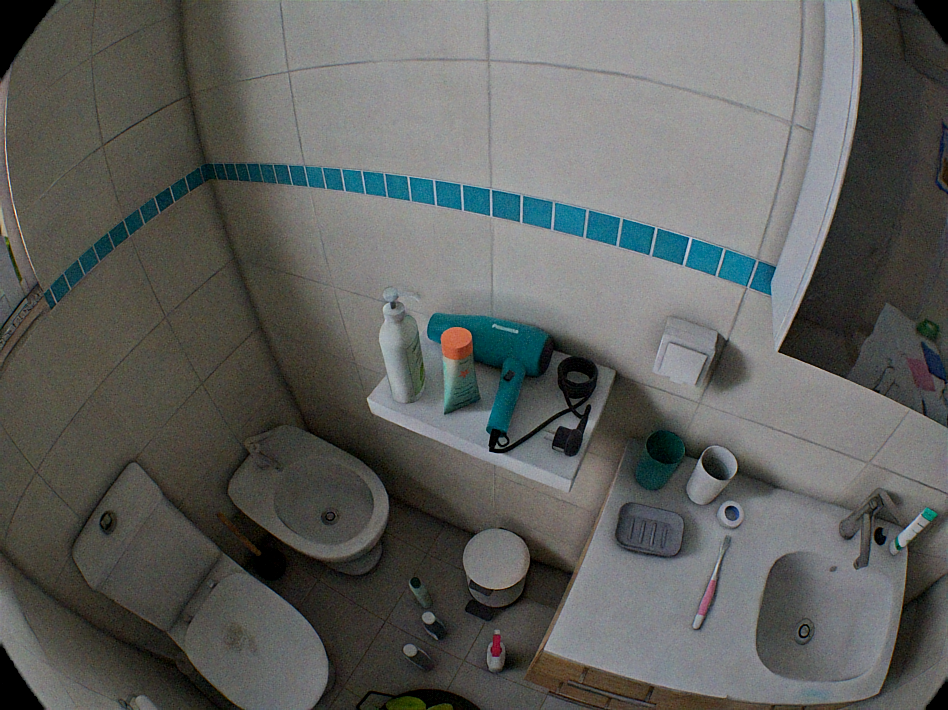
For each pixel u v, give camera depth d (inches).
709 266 22.94
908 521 24.59
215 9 22.99
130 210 30.21
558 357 32.13
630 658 23.07
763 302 22.53
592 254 26.20
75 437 29.41
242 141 32.35
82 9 11.16
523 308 31.50
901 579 21.48
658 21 15.47
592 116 20.57
